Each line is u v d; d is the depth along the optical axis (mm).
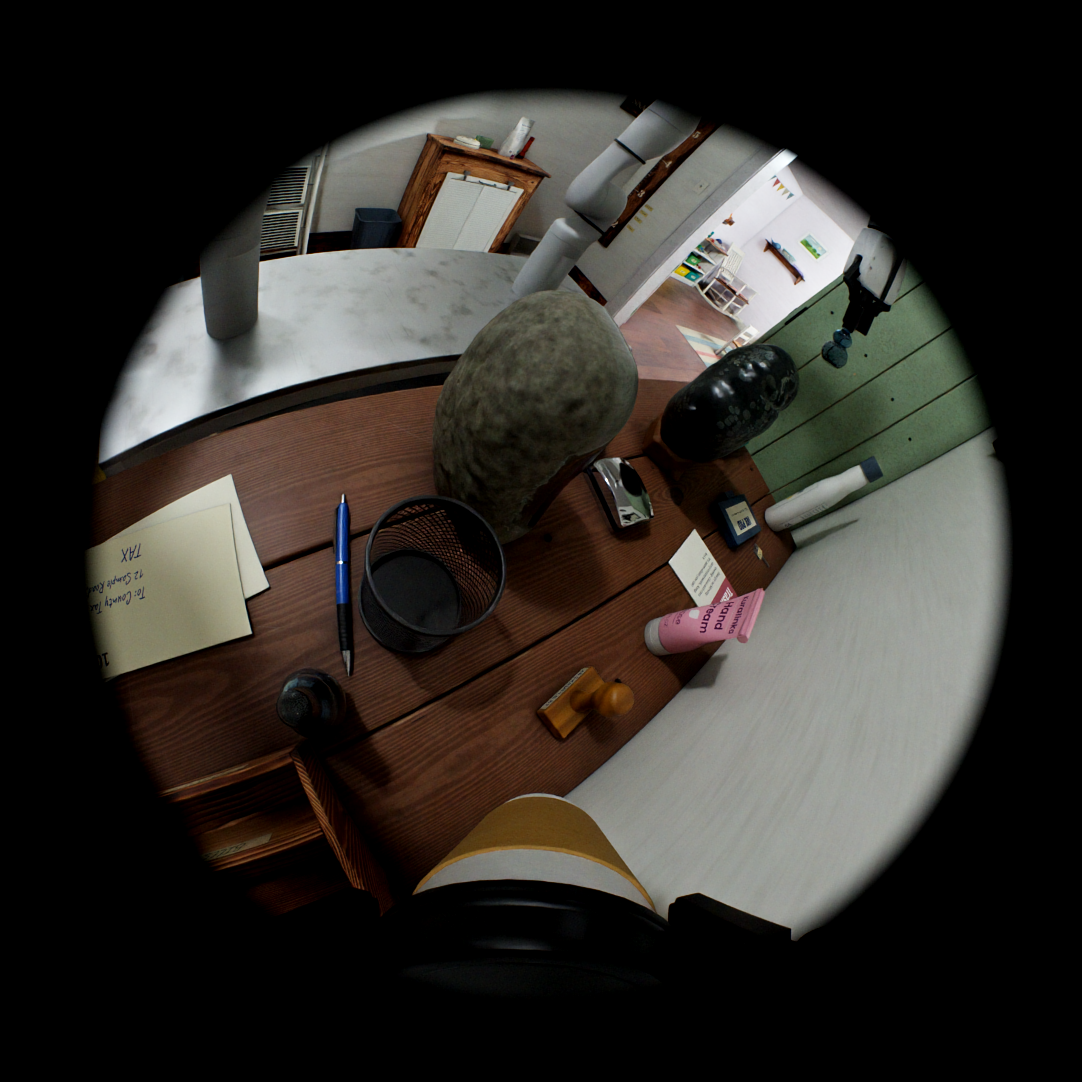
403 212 1283
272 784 169
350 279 496
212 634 186
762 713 251
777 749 198
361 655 246
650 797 227
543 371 183
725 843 145
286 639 220
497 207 1386
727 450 421
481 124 965
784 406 362
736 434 375
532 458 218
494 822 89
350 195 1080
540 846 66
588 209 501
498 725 279
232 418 358
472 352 212
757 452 908
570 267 644
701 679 388
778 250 3652
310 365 412
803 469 815
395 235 1403
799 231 3235
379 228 1235
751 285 4273
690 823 178
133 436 245
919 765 98
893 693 160
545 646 325
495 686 290
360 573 266
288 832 123
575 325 178
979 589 155
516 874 52
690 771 234
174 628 169
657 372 2407
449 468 261
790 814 137
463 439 235
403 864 197
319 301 449
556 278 662
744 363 340
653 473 496
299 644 225
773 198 2941
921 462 554
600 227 552
